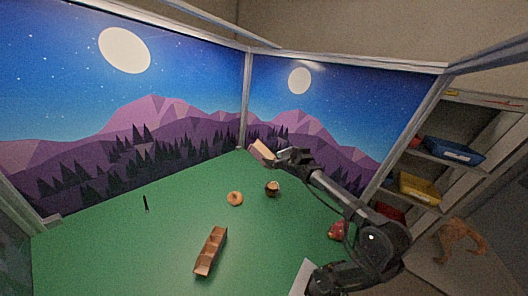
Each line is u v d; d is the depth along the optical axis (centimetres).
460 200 78.3
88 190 66.6
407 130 66.4
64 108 52.5
